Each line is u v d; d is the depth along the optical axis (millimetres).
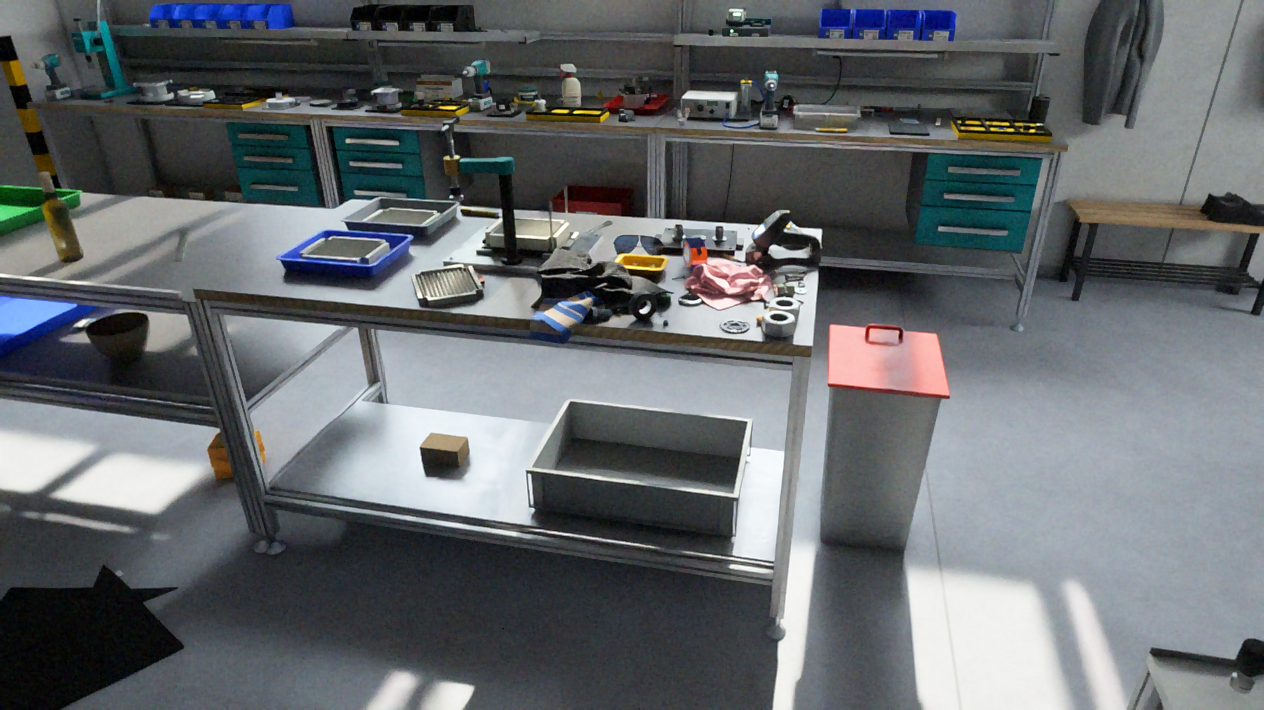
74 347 2716
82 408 2437
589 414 2624
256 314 2122
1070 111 4074
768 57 4279
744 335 1856
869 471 2397
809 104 3895
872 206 4510
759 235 2216
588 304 1938
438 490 2444
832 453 2399
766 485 2452
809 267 2222
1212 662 1145
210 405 2374
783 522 2046
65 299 2251
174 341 2749
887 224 4537
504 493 2429
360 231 2508
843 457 2393
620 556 2220
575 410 2629
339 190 4407
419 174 4226
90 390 2459
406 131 4132
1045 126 3573
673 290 2089
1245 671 1057
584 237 2393
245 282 2162
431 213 2614
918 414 2270
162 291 2165
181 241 2570
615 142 4673
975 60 4066
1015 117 3934
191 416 2347
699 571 2181
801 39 3904
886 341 2497
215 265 2385
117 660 2162
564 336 1890
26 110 4941
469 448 2612
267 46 4882
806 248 2294
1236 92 3875
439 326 2009
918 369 2338
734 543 2223
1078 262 4294
